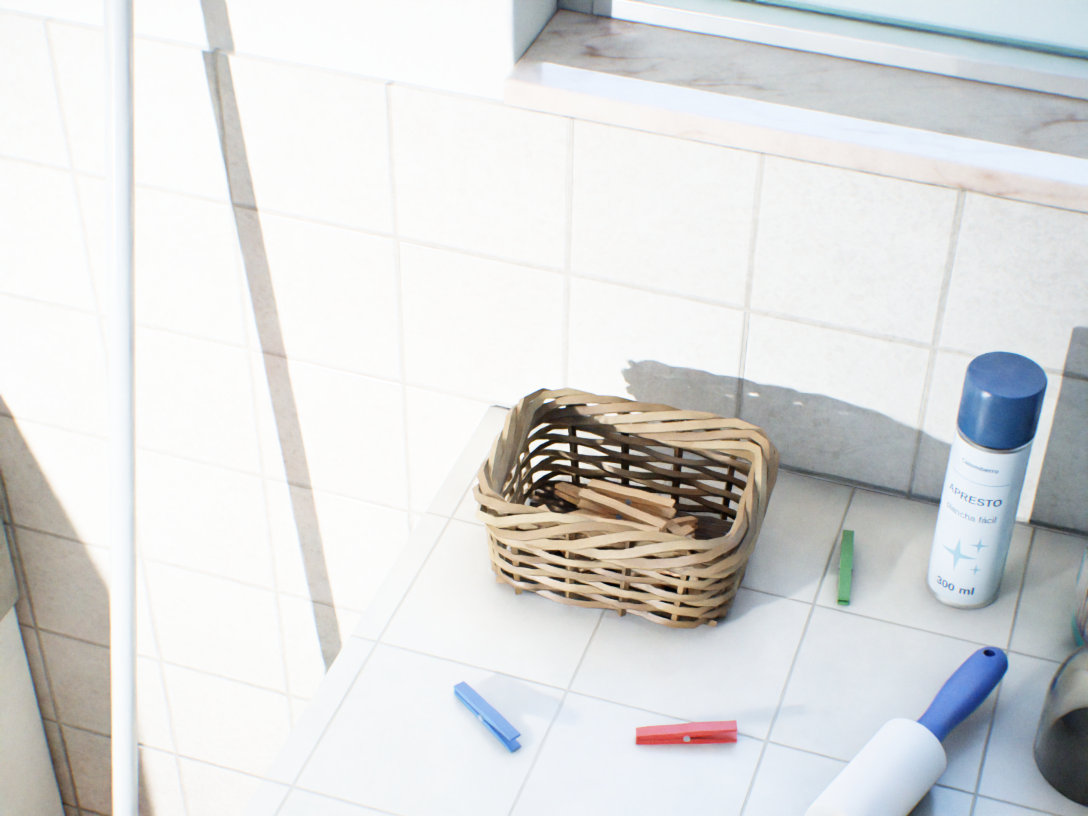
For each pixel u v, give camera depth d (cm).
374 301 160.1
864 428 152.3
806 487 155.6
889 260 141.7
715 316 150.0
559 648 140.6
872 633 142.7
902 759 126.4
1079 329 140.3
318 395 169.1
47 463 186.5
